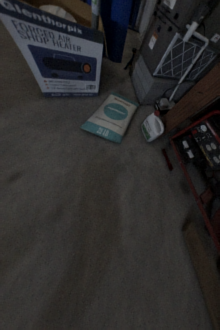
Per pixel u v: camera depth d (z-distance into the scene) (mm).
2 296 467
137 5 2456
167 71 1006
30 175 601
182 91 1332
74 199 604
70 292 500
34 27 537
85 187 641
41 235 528
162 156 946
